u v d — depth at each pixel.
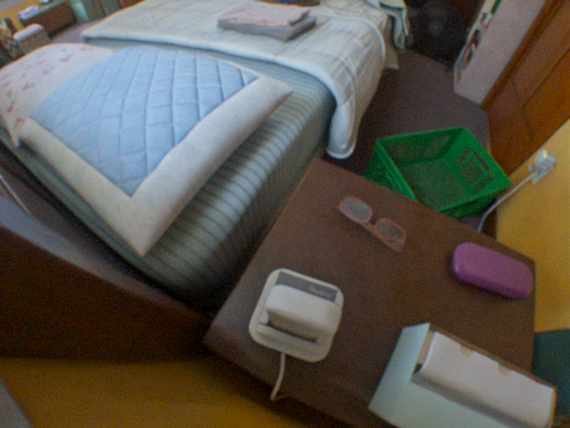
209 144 0.386
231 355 0.300
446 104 1.615
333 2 1.081
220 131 0.397
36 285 0.090
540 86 0.936
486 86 1.521
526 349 0.278
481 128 1.488
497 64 1.358
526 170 0.875
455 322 0.312
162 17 0.932
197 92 0.403
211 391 0.270
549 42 0.895
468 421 0.190
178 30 0.823
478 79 1.520
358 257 0.372
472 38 1.577
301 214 0.412
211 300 0.595
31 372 0.097
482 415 0.204
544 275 0.591
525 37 1.104
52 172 0.504
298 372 0.289
